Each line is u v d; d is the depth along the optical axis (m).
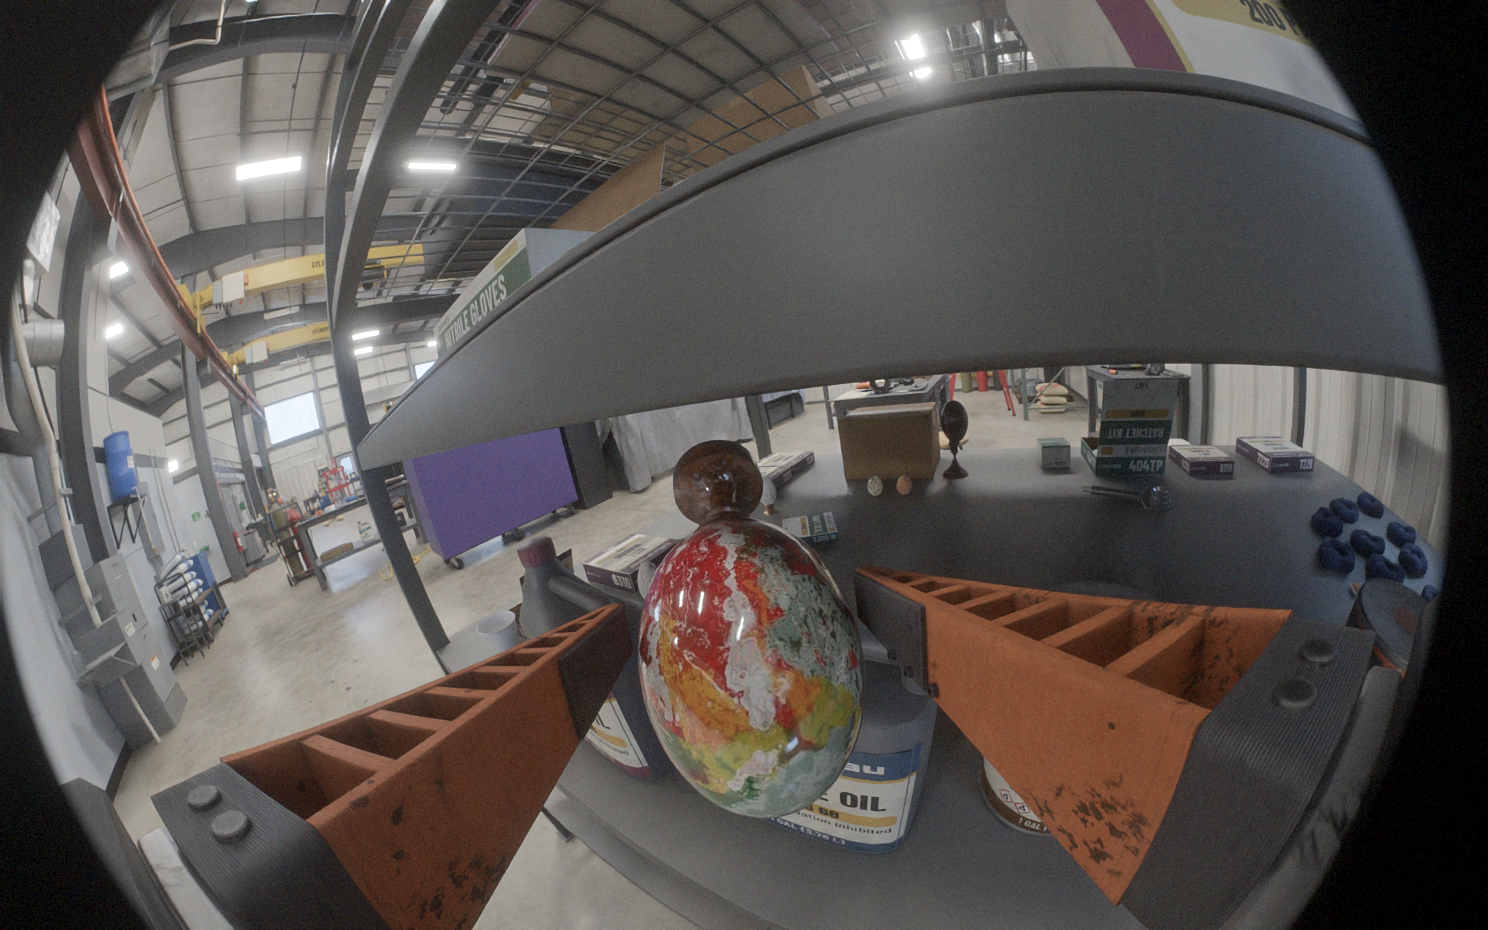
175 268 2.524
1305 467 0.349
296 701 1.469
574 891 0.735
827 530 0.948
